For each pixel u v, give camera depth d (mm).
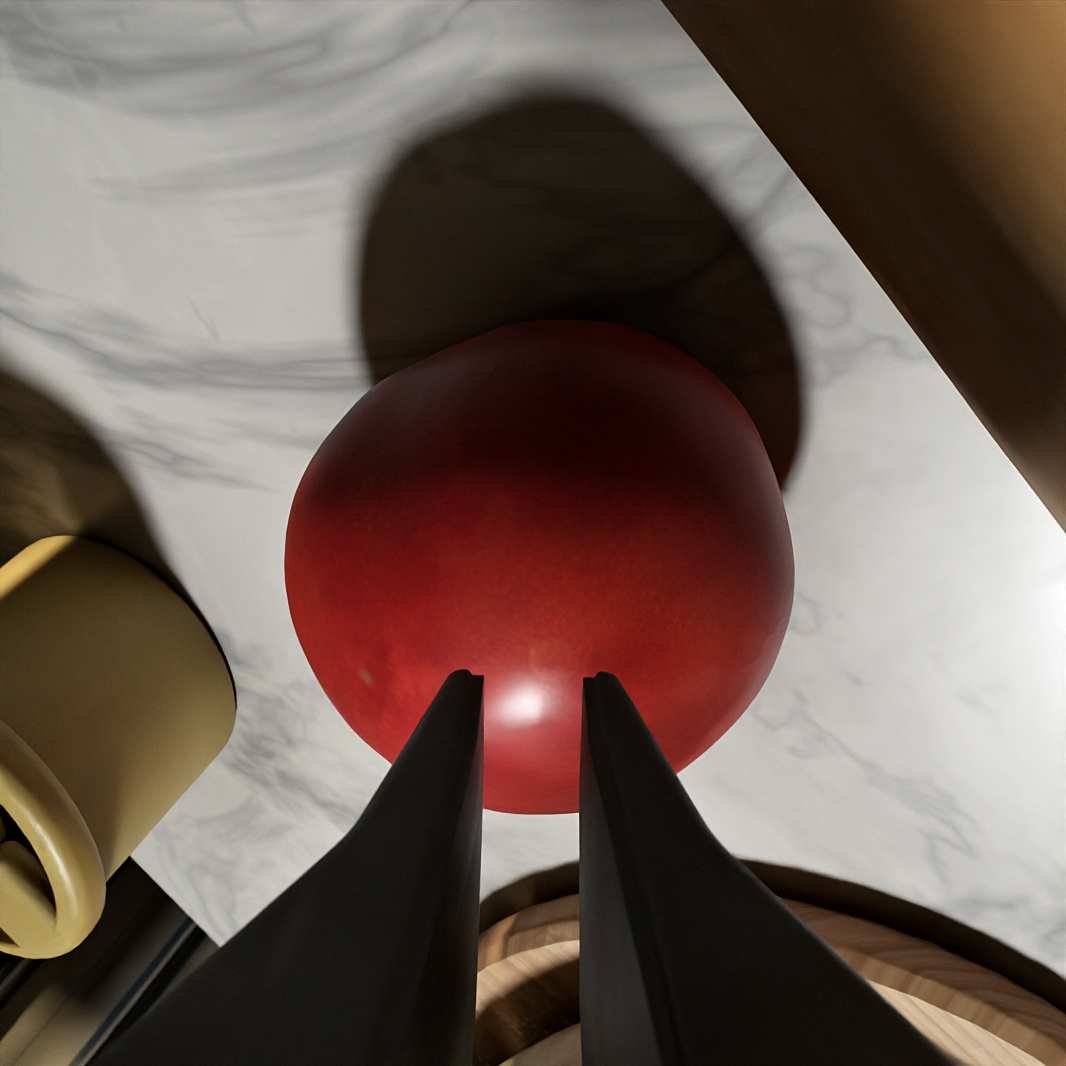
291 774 252
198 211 188
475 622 133
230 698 243
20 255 208
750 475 145
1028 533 160
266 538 219
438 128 164
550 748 139
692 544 137
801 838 205
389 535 138
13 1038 1323
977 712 178
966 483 160
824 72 100
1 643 213
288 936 69
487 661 133
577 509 132
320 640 147
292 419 202
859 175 105
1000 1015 194
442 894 76
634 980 70
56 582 227
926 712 181
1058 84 92
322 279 185
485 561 132
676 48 146
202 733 237
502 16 153
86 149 190
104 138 188
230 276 192
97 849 208
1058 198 96
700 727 144
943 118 97
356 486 143
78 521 238
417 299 180
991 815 186
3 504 245
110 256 200
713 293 161
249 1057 59
